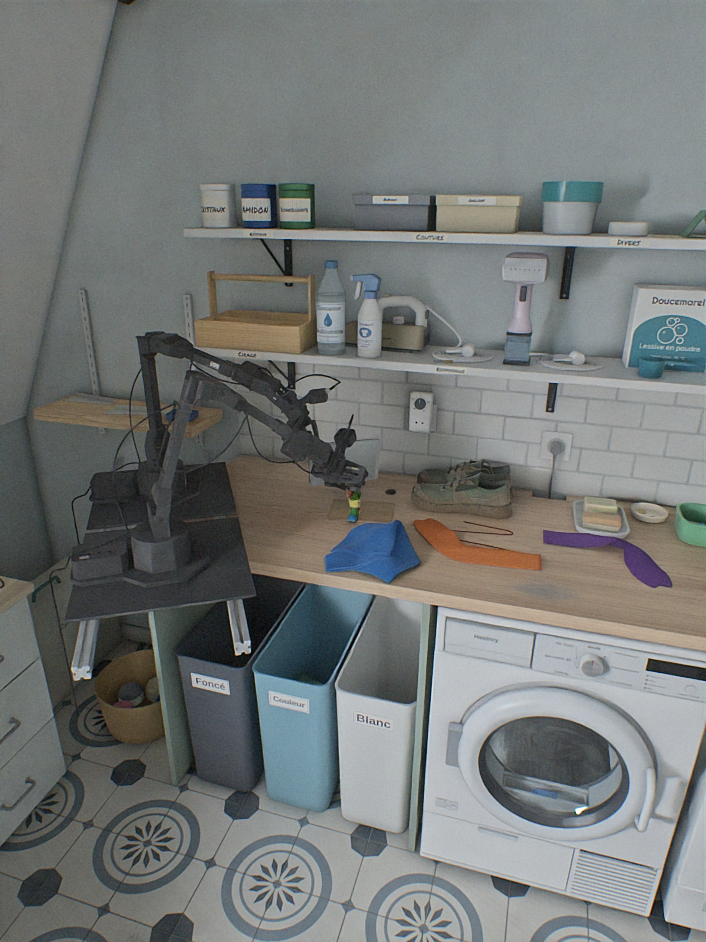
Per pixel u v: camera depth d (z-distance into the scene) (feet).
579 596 4.655
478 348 6.060
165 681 6.127
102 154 6.434
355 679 6.315
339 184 5.880
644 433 5.898
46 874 5.696
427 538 5.431
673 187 5.136
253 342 5.841
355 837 6.084
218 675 5.975
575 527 5.665
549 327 5.806
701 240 4.519
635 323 5.232
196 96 5.959
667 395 5.720
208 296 6.134
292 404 5.398
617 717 4.608
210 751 6.441
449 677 5.010
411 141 5.573
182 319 6.852
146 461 5.988
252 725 6.258
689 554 5.233
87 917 5.350
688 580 4.864
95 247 6.839
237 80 5.802
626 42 4.877
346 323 6.105
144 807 6.363
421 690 5.220
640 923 5.340
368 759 5.833
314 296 5.928
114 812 6.304
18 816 5.895
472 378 6.174
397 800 5.934
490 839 5.516
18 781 5.846
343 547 5.205
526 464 6.333
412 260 5.940
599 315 5.647
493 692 4.974
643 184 5.189
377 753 5.771
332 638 7.476
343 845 6.005
